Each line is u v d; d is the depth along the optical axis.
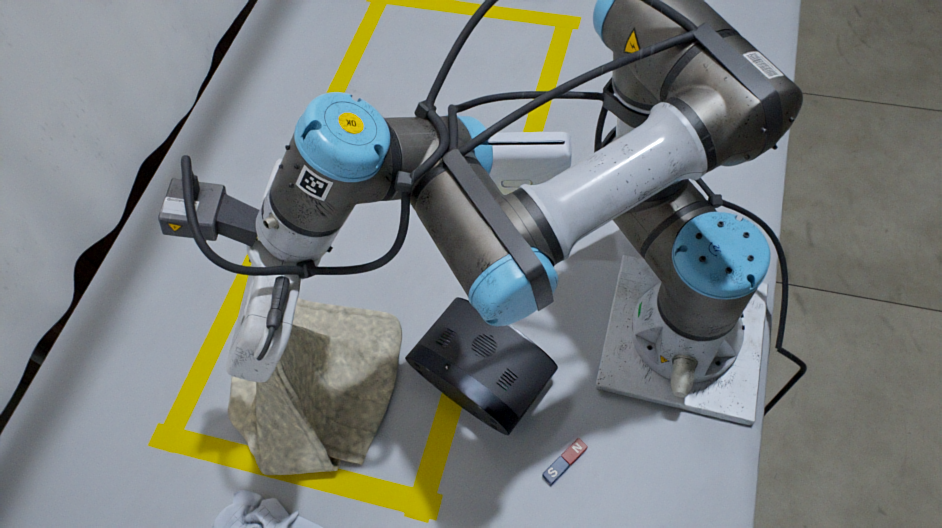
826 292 1.648
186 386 0.899
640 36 0.544
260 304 0.557
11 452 0.875
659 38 0.532
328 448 0.824
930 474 1.438
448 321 0.849
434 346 0.831
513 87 1.098
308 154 0.474
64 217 0.956
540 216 0.490
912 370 1.544
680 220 0.716
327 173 0.477
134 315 0.955
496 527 0.788
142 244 1.010
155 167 1.282
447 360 0.815
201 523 0.815
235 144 1.086
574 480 0.806
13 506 0.842
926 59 1.959
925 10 2.046
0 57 0.796
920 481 1.433
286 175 0.503
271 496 0.824
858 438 1.483
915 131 1.846
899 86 1.921
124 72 0.992
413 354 0.838
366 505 0.810
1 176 0.855
